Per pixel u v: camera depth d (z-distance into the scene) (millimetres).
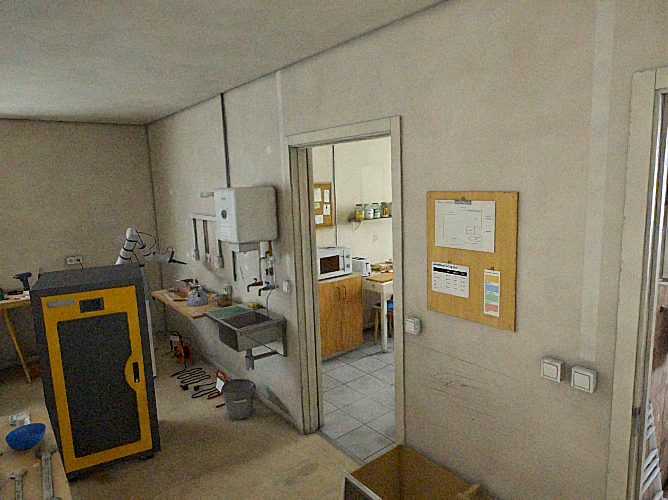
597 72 1402
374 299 5327
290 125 2801
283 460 2869
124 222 5084
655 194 1339
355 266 4762
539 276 1634
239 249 2989
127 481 2721
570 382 1592
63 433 2638
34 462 1694
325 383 3926
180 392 3859
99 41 2140
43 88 3091
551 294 1607
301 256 2967
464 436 2004
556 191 1548
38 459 1712
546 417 1681
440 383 2079
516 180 1659
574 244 1522
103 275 2824
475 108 1757
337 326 4389
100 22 1894
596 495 1568
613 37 1355
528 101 1586
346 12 1885
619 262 1419
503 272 1739
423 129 1974
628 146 1351
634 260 1375
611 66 1369
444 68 1848
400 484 2323
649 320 1409
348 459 2854
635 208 1356
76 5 1709
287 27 2043
